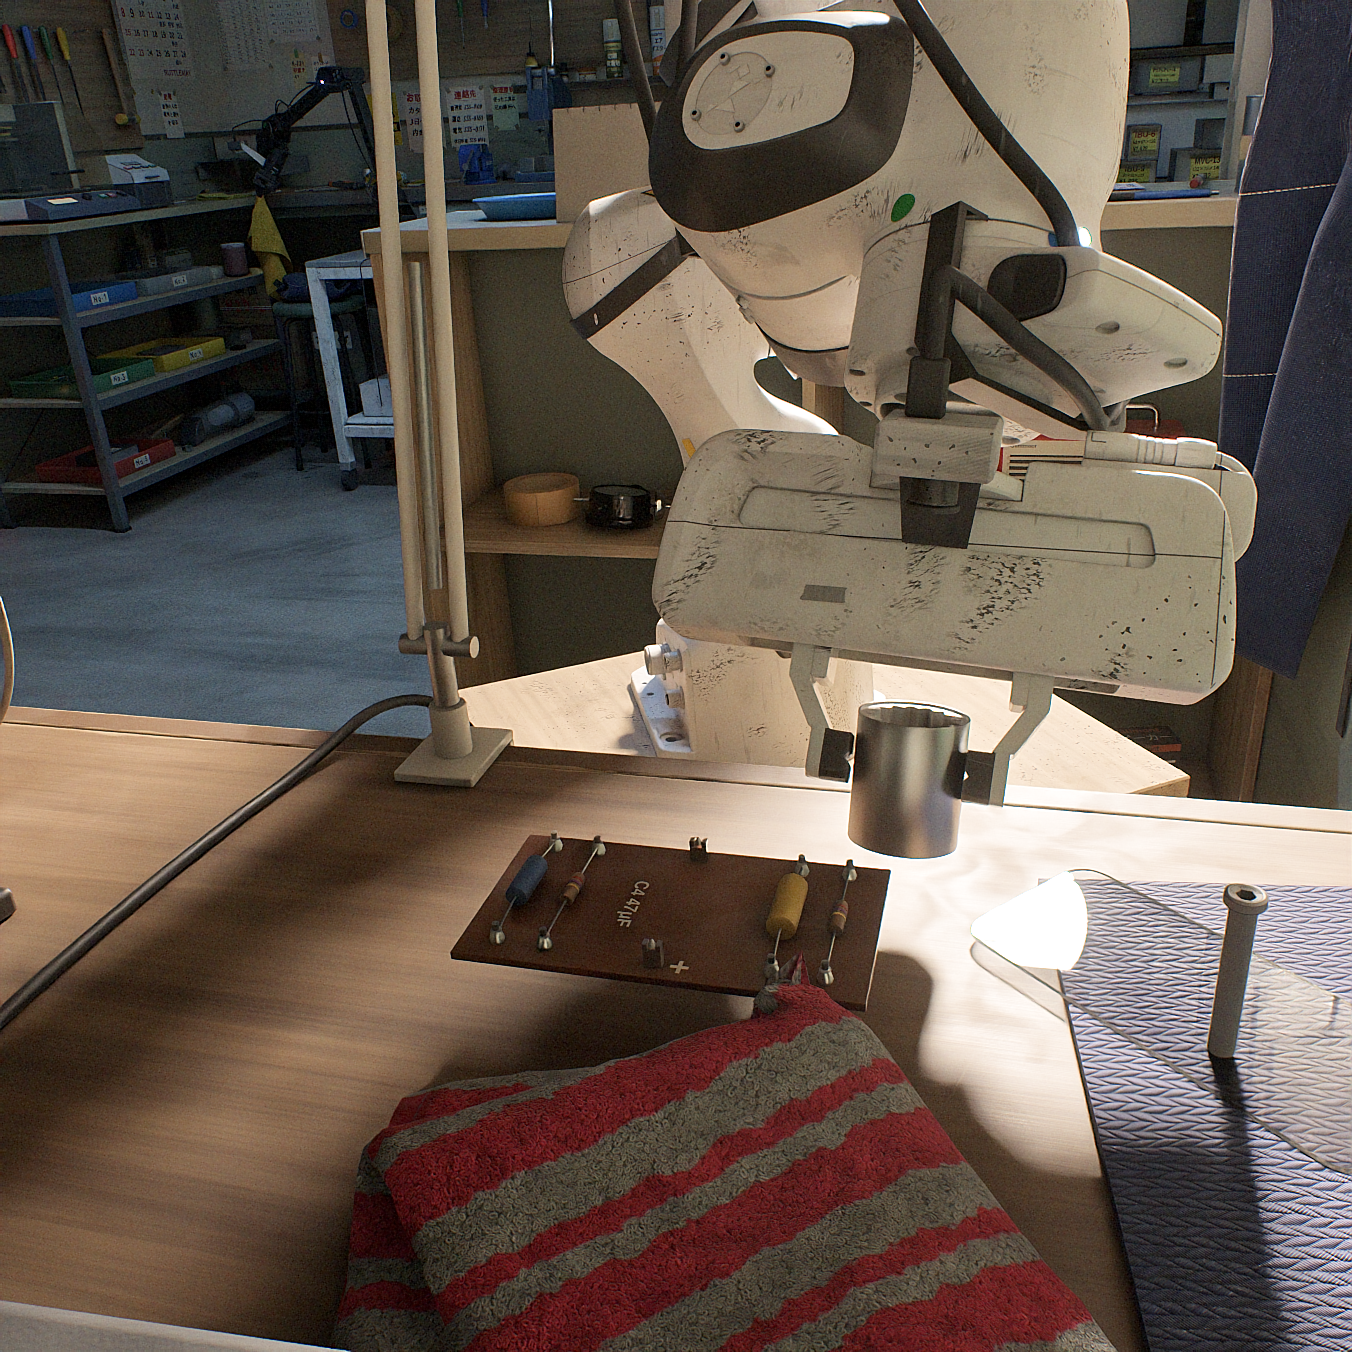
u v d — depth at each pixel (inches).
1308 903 17.51
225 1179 14.17
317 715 94.84
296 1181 14.08
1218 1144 13.63
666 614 17.62
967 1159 13.84
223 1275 12.97
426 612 71.50
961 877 18.84
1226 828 19.68
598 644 81.72
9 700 22.40
